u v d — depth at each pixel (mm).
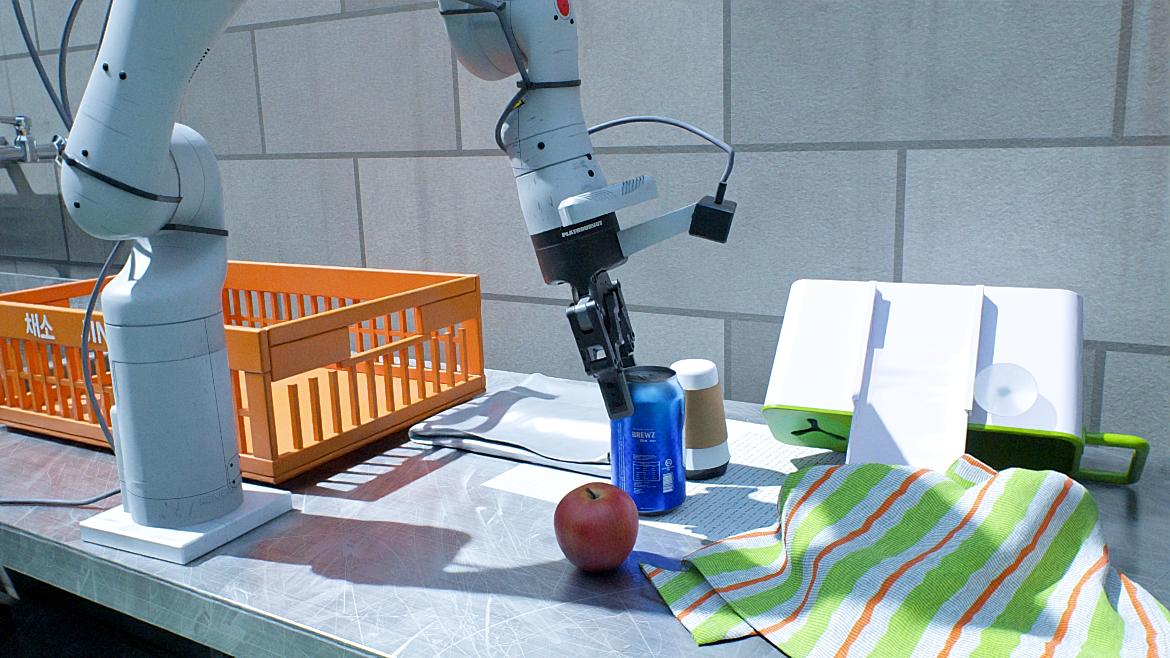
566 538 702
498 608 674
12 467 1003
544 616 661
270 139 1513
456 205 1341
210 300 786
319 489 912
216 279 793
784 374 892
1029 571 642
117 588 777
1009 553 634
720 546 713
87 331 854
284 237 1540
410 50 1332
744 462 945
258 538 805
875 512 686
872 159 1029
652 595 685
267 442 900
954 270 1006
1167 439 932
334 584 718
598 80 1185
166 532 781
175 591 733
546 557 751
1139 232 911
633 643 622
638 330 1224
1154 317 918
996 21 941
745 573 690
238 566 754
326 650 649
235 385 911
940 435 805
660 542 771
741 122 1098
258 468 913
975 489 686
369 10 1357
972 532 649
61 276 1903
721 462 900
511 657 611
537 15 741
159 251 801
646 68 1148
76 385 1041
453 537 794
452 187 1339
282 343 902
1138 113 893
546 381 1204
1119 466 901
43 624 2063
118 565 773
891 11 990
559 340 1292
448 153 1331
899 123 1007
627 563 736
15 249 1975
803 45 1044
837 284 921
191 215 778
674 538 778
